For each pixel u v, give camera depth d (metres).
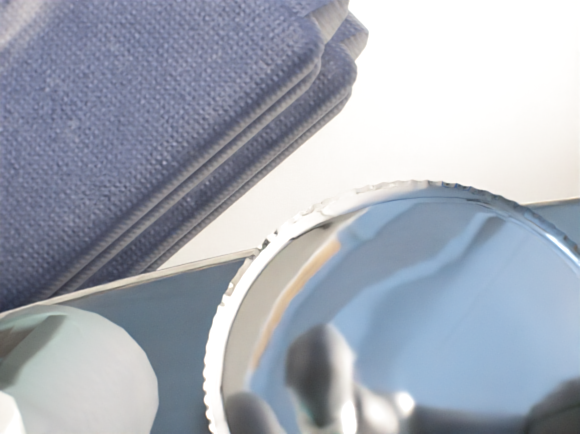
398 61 0.222
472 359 0.084
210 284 0.104
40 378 0.053
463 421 0.083
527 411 0.083
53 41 0.186
